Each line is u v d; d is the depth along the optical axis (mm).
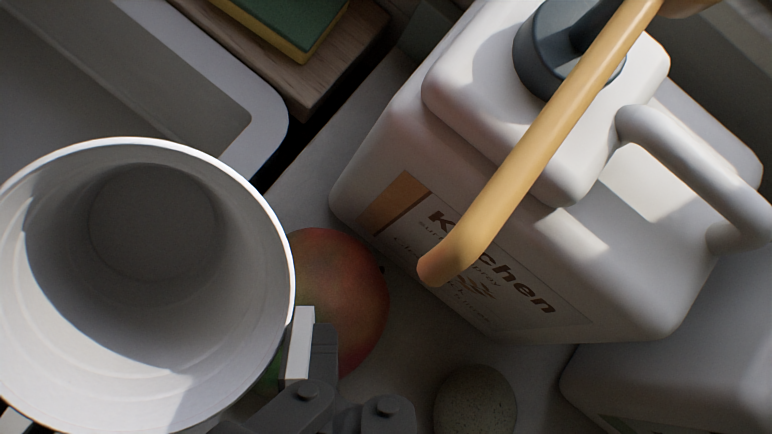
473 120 299
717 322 404
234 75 521
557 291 358
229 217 242
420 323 523
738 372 357
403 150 333
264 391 432
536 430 531
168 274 277
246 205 188
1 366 169
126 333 226
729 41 362
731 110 416
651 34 406
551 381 543
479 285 428
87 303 231
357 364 449
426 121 317
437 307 529
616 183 337
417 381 513
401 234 442
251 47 518
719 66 394
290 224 510
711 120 362
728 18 350
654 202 341
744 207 307
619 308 333
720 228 336
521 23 309
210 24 513
